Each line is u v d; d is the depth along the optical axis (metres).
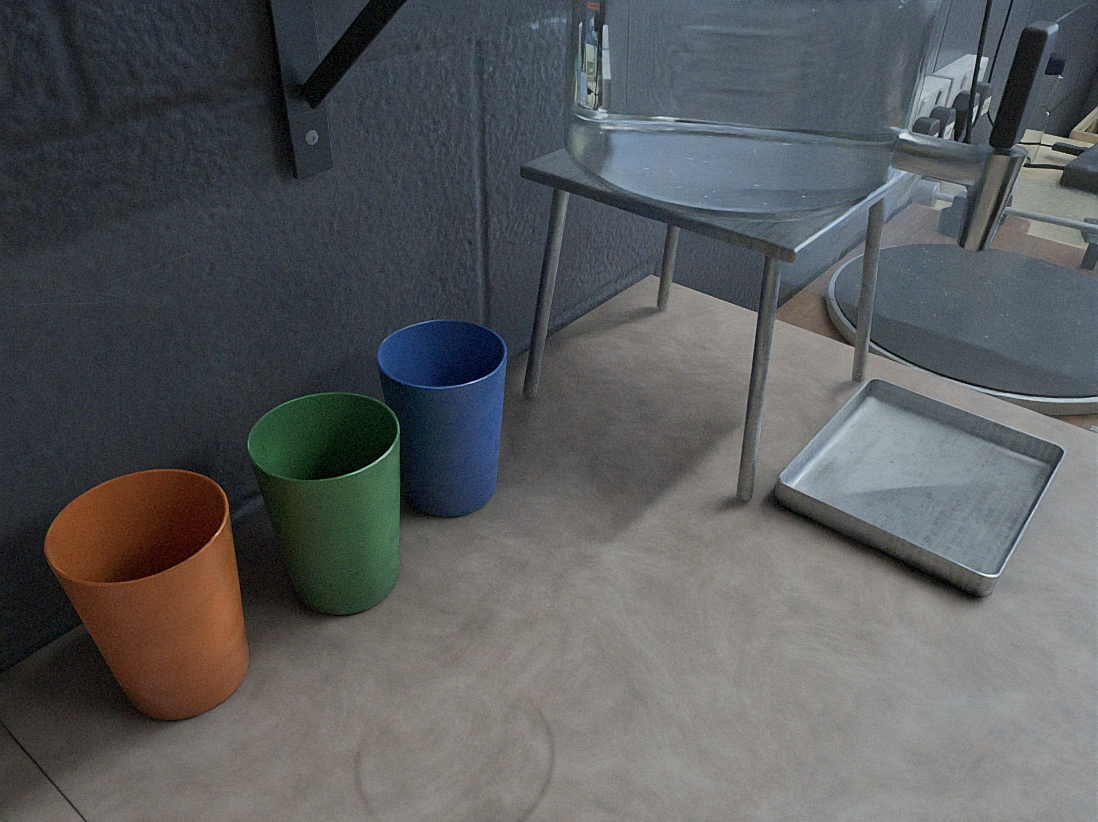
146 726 0.406
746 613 0.469
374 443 0.464
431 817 0.373
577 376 0.652
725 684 0.432
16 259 0.365
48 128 0.355
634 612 0.468
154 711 0.402
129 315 0.413
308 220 0.474
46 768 0.388
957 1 1.178
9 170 0.350
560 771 0.392
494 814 0.375
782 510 0.536
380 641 0.449
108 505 0.398
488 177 0.575
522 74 0.563
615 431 0.598
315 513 0.410
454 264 0.581
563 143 0.623
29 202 0.360
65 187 0.369
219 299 0.449
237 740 0.401
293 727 0.407
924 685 0.434
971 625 0.465
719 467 0.569
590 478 0.557
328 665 0.436
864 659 0.446
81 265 0.387
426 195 0.537
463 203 0.565
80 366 0.404
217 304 0.449
